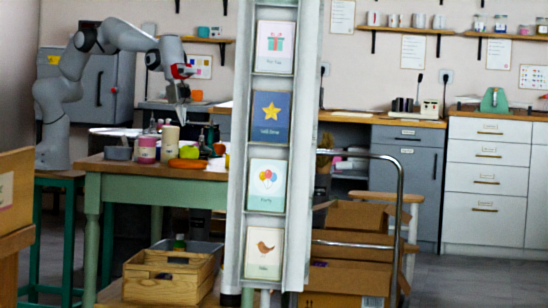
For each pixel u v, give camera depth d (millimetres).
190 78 10069
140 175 5766
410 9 9832
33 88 6381
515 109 9755
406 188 9237
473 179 9176
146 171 5701
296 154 4427
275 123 4399
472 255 9278
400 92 9886
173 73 5896
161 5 10060
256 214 4458
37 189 6742
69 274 6268
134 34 6122
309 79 4403
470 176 9177
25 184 3161
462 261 9048
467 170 9176
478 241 9202
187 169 5682
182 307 5850
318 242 6211
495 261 9116
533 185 9128
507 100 9793
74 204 6255
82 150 10218
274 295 7612
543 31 9577
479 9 9770
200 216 7990
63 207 10269
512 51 9762
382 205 6827
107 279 6677
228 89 10044
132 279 5874
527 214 9147
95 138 7873
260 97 4409
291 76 4358
